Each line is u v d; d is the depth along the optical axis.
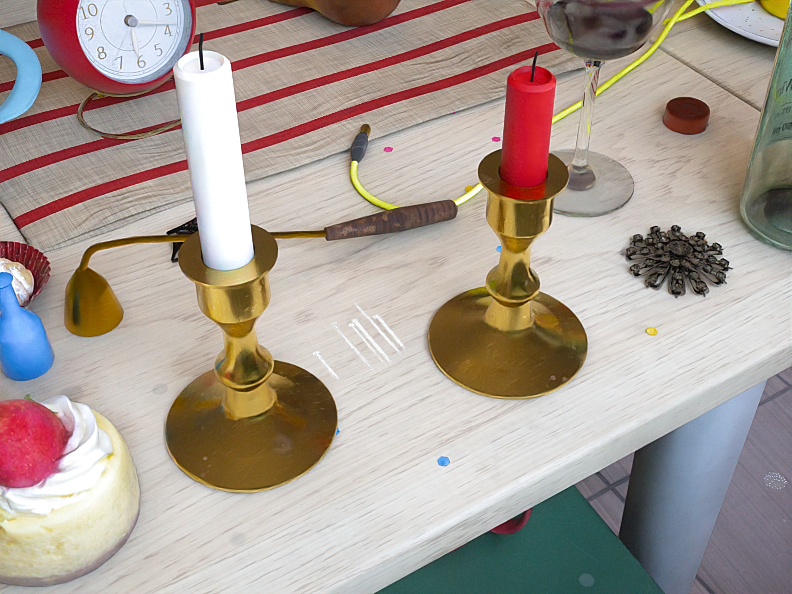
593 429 0.526
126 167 0.682
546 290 0.601
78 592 0.459
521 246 0.514
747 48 0.799
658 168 0.686
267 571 0.467
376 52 0.789
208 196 0.422
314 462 0.507
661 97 0.749
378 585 0.482
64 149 0.698
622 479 1.429
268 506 0.492
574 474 0.523
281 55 0.786
